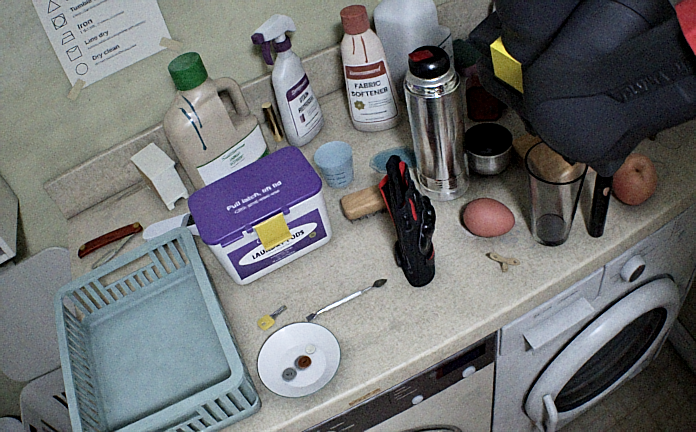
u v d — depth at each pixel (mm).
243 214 818
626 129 349
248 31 1040
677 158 867
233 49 1052
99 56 941
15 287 1139
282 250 874
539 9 420
